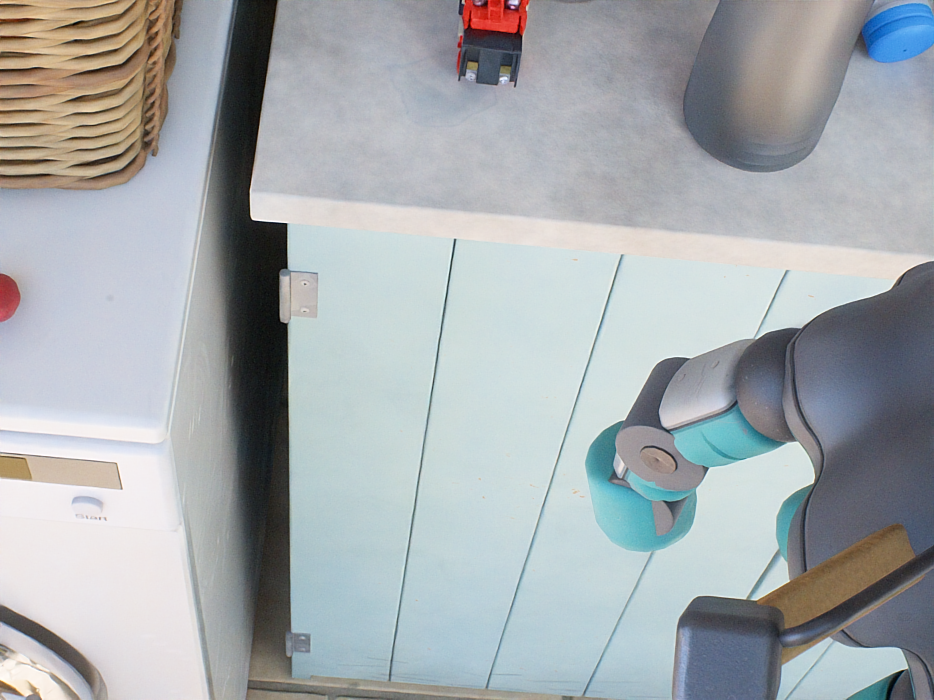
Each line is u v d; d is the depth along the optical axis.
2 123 0.789
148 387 0.786
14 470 0.820
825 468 0.349
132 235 0.826
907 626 0.332
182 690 1.125
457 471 1.131
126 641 1.045
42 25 0.713
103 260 0.818
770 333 0.370
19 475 0.825
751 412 0.367
